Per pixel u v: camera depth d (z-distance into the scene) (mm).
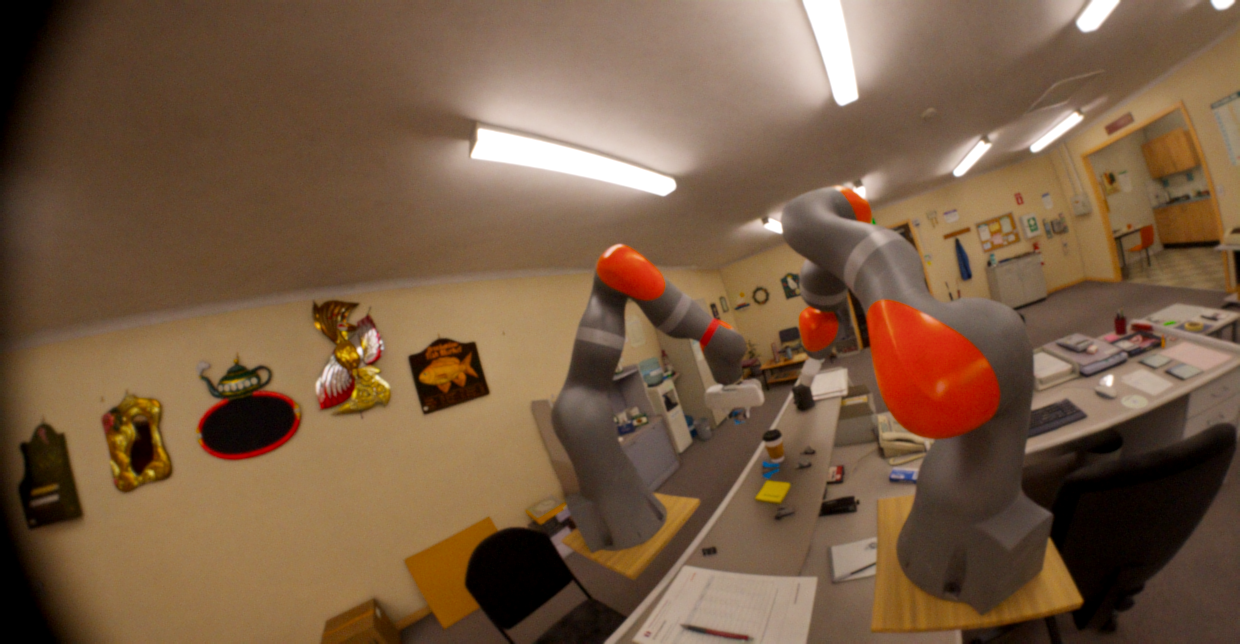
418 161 801
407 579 937
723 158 1801
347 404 1070
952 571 212
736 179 2202
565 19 554
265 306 676
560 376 2748
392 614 703
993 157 2625
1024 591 124
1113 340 593
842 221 462
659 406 3411
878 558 336
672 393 3636
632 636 317
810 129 1618
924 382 242
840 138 1802
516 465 2066
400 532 1076
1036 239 2921
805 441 910
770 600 347
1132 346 439
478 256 1928
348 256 1006
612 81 893
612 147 1338
